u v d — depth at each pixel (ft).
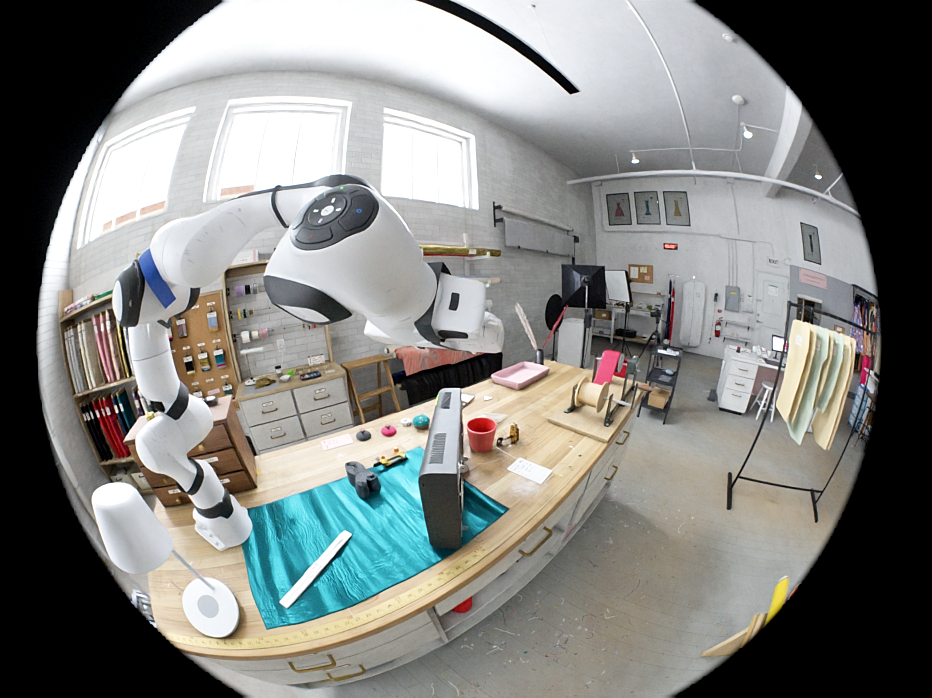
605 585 2.653
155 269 0.631
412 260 0.678
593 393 3.077
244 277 5.623
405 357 8.203
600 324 20.622
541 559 3.316
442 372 9.330
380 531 1.731
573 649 1.531
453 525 1.508
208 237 0.701
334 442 2.998
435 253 8.410
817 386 1.499
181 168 3.154
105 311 2.046
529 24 3.155
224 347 5.464
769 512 1.901
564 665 1.250
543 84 6.577
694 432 6.345
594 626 1.870
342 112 6.247
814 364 1.640
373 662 0.965
